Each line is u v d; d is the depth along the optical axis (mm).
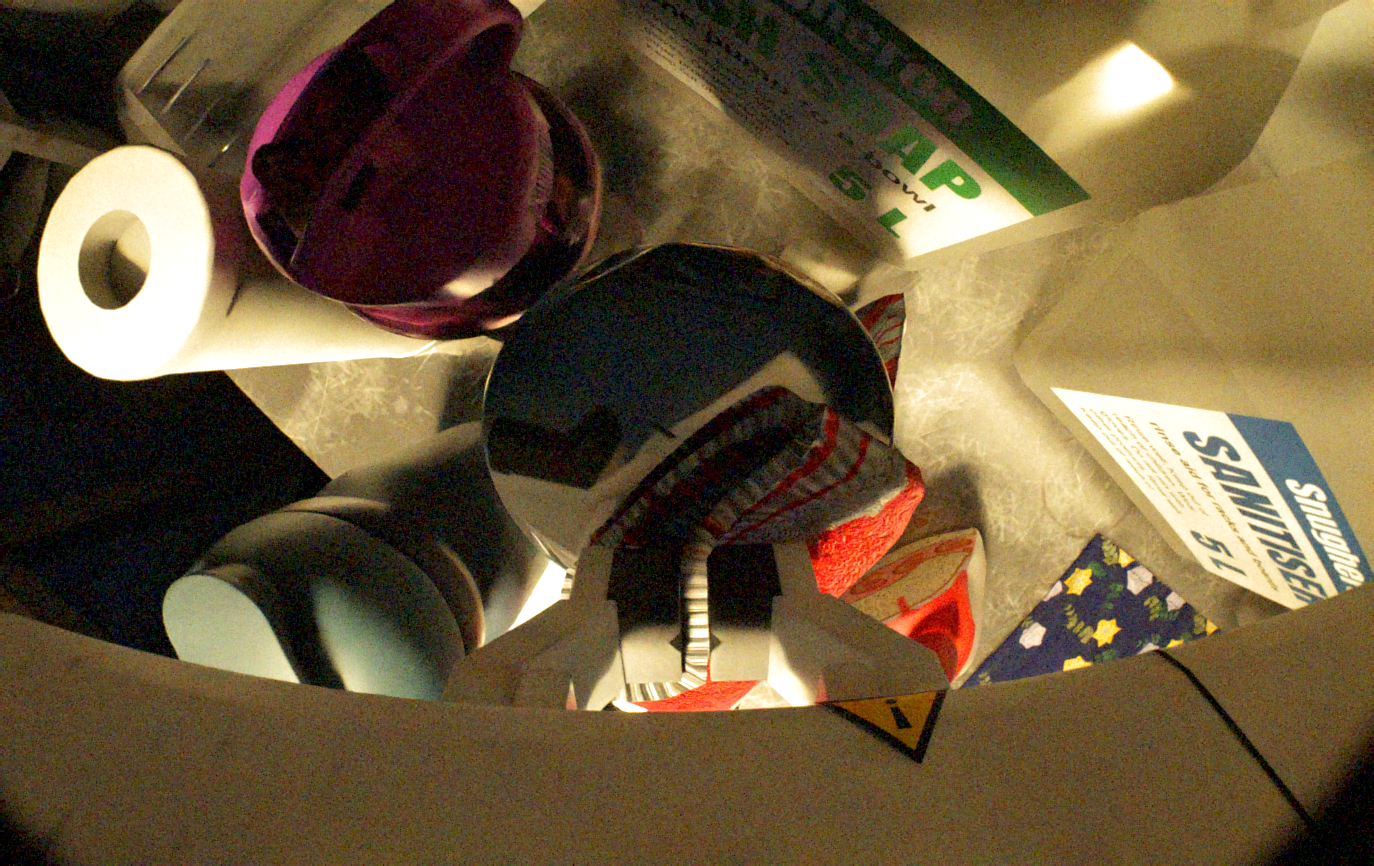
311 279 129
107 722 50
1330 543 157
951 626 272
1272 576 216
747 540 117
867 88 183
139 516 547
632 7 252
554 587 342
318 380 345
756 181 340
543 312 129
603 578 99
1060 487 335
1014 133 147
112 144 967
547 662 82
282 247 130
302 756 52
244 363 187
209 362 166
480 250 132
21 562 365
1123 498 334
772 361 128
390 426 344
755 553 105
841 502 115
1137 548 334
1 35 726
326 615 126
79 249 141
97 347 141
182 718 54
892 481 116
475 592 169
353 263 131
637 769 53
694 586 103
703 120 341
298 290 185
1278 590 219
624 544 115
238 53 1038
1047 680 60
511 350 129
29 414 1011
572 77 342
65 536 440
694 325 128
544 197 146
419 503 195
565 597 112
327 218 119
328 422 345
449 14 103
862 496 116
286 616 124
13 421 964
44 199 785
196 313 141
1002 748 51
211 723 54
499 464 129
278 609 122
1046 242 336
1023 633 334
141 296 141
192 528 1162
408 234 131
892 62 161
